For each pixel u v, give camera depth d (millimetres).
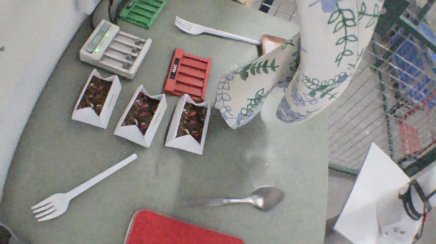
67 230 442
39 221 431
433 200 598
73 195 465
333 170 1761
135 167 534
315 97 428
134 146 553
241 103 536
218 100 552
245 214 547
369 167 861
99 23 669
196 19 758
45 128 515
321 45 346
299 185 607
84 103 545
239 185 573
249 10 834
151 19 700
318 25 327
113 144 543
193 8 776
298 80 431
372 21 331
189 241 487
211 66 694
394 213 724
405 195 697
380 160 888
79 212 465
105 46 609
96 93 561
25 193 445
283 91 627
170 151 568
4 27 306
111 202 491
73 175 492
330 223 1018
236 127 595
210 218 526
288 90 490
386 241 748
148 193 518
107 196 494
